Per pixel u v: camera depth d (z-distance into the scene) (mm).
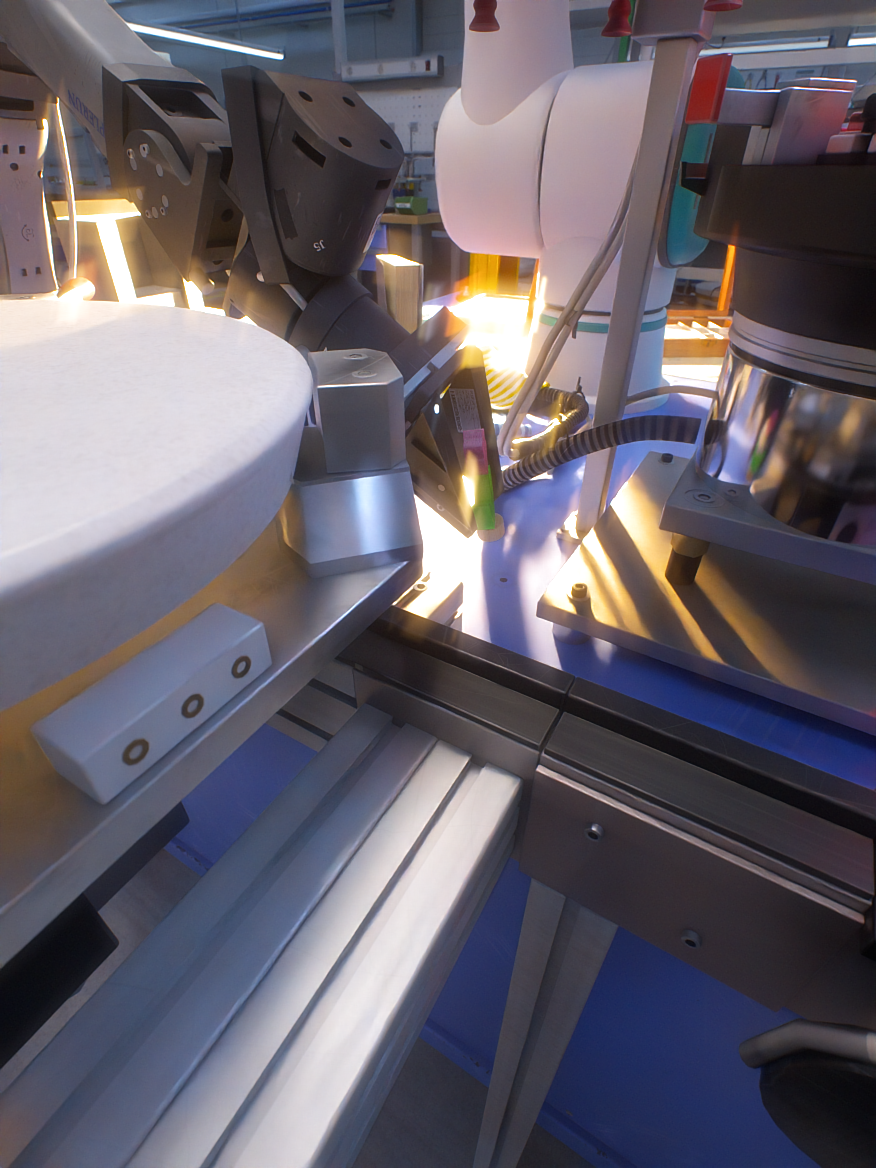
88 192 6616
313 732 339
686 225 661
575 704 252
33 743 159
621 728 245
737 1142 501
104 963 971
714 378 939
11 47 358
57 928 206
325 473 231
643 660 398
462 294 1465
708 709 363
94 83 318
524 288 3335
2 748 157
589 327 762
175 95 325
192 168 305
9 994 196
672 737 234
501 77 678
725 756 226
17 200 474
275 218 284
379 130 282
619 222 474
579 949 299
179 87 324
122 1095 168
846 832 210
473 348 351
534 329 833
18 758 155
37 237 504
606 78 638
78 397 187
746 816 215
